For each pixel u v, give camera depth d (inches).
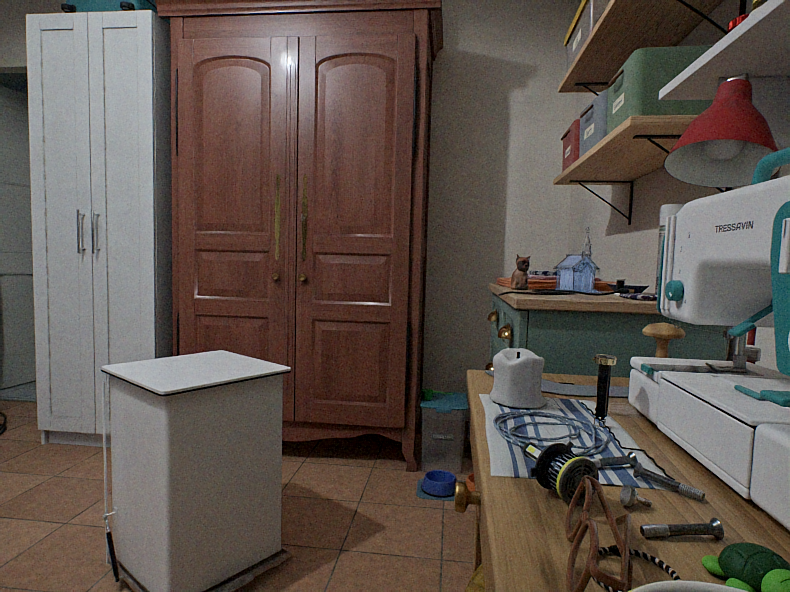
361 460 92.79
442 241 106.92
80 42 88.55
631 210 67.19
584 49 56.56
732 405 18.03
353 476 85.85
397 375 86.39
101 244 90.91
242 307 88.85
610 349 42.74
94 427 93.81
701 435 19.53
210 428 51.93
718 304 22.62
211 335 90.01
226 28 86.60
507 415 25.81
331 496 78.39
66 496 76.09
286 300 87.61
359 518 71.95
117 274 91.31
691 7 42.65
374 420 87.48
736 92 26.18
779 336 16.34
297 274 87.19
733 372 23.85
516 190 104.32
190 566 51.29
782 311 16.23
